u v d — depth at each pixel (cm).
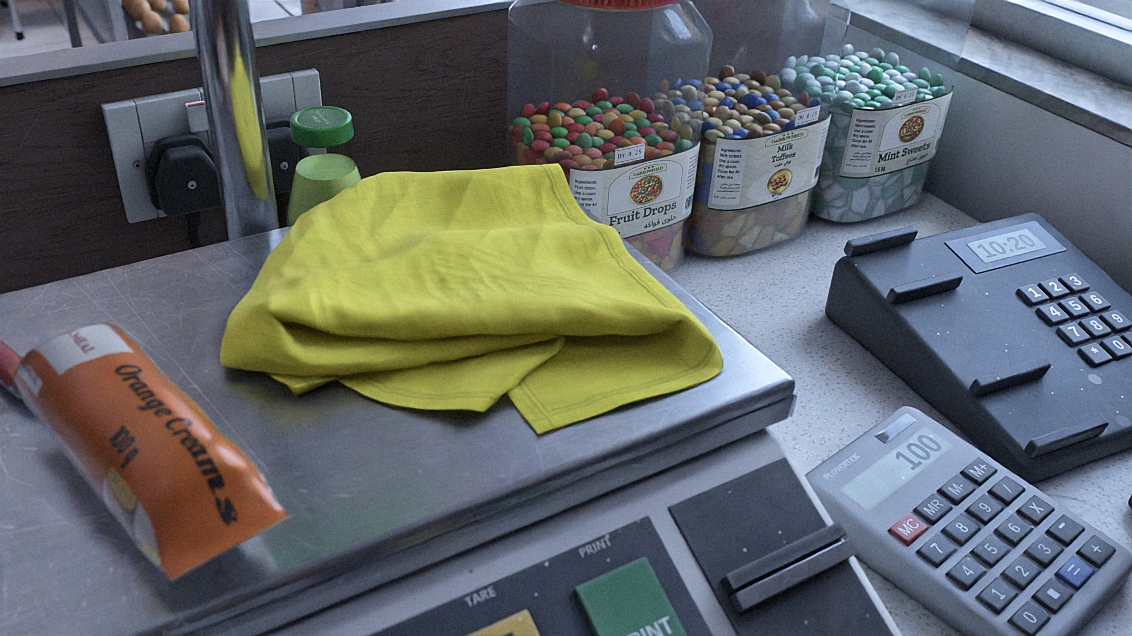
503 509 42.5
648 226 76.2
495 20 79.5
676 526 45.6
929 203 92.0
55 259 71.3
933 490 58.5
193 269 54.6
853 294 72.9
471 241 54.3
